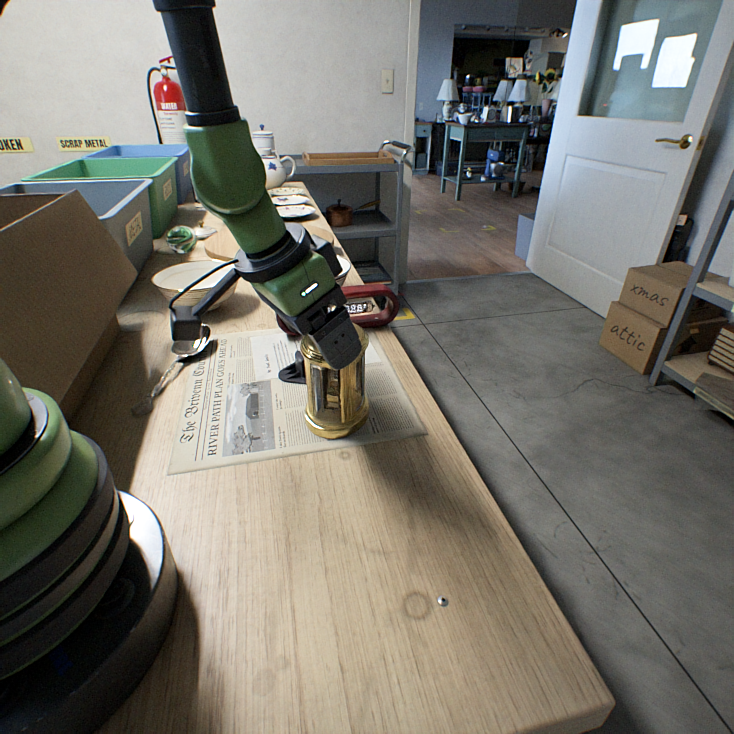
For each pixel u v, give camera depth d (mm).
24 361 365
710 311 2057
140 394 556
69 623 244
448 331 2526
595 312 2755
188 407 533
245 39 2272
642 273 2086
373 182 2776
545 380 2094
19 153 2294
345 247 2944
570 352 2323
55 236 492
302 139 2563
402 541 374
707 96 1918
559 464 1616
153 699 276
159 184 1129
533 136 5832
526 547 1319
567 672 289
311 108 2495
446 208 5279
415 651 300
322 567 353
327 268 368
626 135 2360
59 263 476
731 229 2061
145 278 906
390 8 2347
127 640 264
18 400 231
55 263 469
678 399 1966
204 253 1050
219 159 307
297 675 287
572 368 2187
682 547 1320
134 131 2359
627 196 2402
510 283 3176
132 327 715
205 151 304
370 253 3006
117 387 569
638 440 1731
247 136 315
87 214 588
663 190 2179
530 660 295
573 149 2766
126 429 498
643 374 2132
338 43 2372
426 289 3071
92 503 252
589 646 1082
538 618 319
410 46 2444
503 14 6962
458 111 7394
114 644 260
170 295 717
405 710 271
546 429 1786
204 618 318
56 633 239
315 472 442
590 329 2554
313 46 2353
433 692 279
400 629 312
